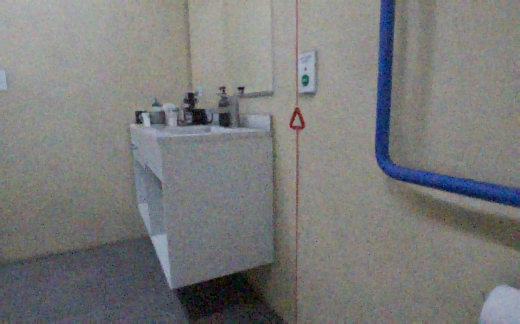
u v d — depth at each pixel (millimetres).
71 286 1704
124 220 2254
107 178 2162
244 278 1746
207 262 1256
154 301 1556
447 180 579
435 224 683
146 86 2192
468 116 600
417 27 678
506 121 544
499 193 502
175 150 1134
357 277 923
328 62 950
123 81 2121
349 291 961
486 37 560
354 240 921
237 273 1809
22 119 1898
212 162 1205
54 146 1993
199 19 2028
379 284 847
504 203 500
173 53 2242
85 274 1828
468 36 587
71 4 1926
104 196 2170
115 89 2106
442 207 665
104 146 2125
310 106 1053
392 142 767
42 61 1901
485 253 596
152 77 2201
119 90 2118
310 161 1083
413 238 737
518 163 534
